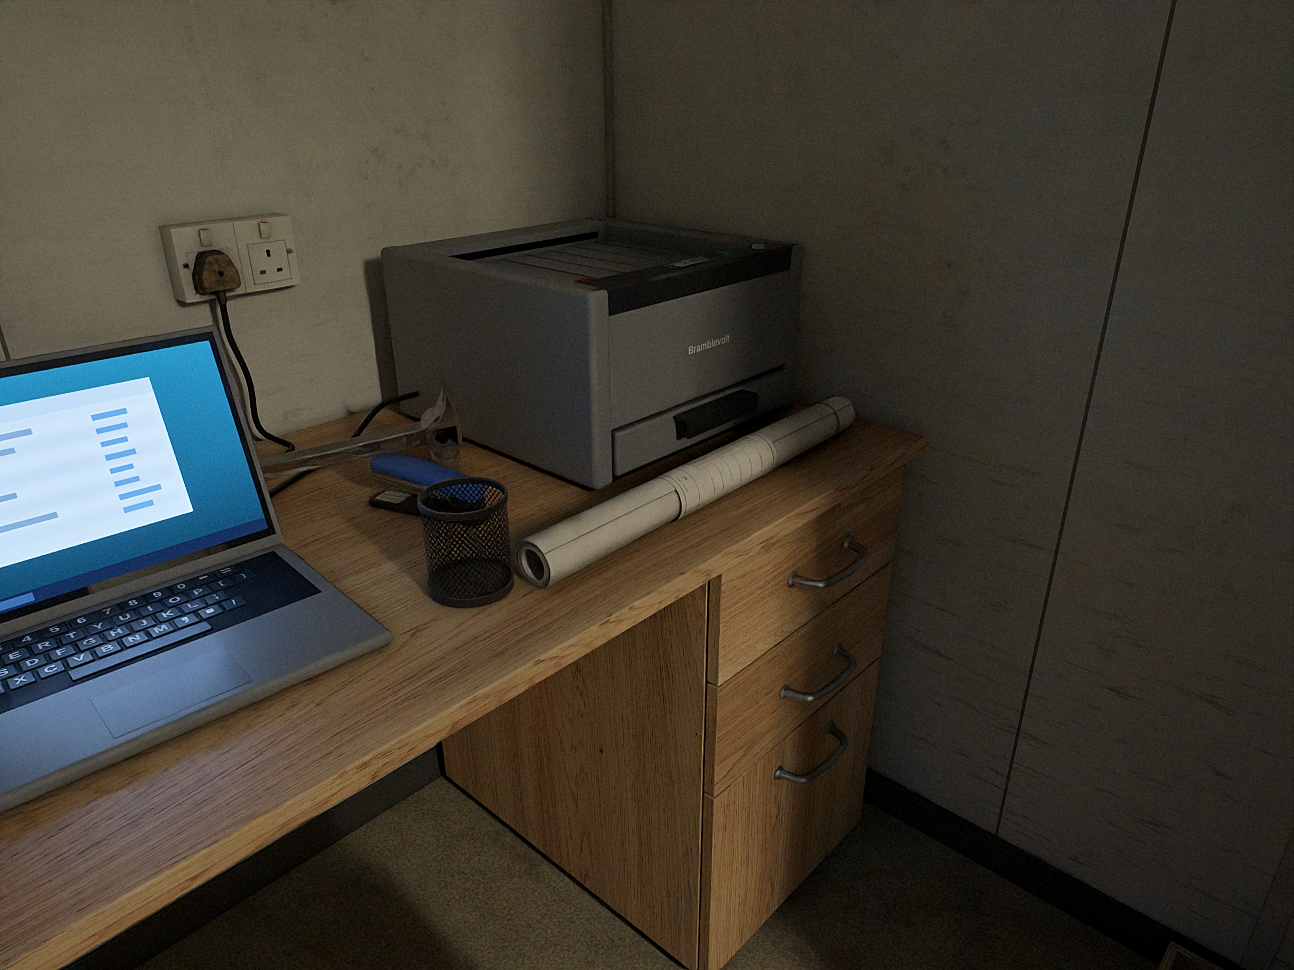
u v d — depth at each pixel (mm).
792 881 1377
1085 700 1263
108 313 1046
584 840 1360
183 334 855
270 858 1432
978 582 1320
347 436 1230
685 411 1119
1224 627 1107
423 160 1288
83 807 609
